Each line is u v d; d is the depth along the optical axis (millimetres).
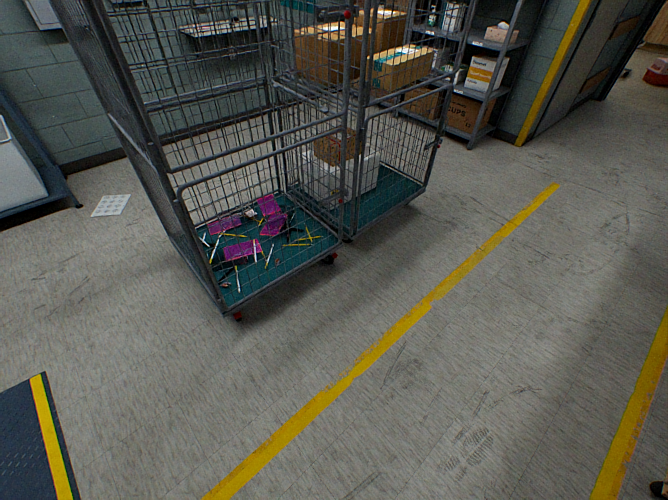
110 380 1500
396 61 1516
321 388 1498
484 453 1328
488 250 2181
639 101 4263
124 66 761
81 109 2519
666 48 5970
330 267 2035
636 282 2011
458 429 1390
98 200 2461
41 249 2081
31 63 2200
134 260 2034
